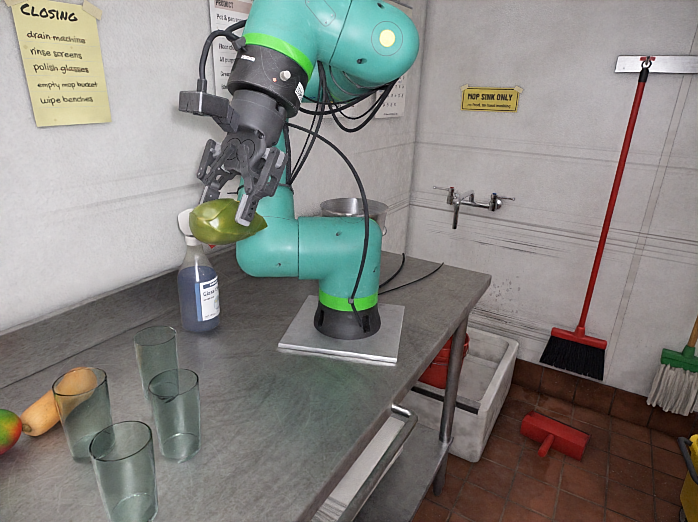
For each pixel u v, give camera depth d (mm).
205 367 893
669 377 1905
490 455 1894
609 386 2127
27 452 674
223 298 1182
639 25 1698
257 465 668
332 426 752
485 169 2131
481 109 2059
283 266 934
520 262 2173
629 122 1739
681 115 1711
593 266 1951
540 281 2151
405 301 1208
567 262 2066
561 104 1899
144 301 1032
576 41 1810
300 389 840
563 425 2079
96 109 870
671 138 1744
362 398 823
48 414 700
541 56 1886
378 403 811
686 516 1500
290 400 810
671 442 2008
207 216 559
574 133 1906
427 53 2113
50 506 591
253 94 585
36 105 780
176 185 1073
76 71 824
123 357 914
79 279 917
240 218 585
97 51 849
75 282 911
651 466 1872
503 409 2174
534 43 1885
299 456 688
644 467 1865
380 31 605
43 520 572
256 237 918
